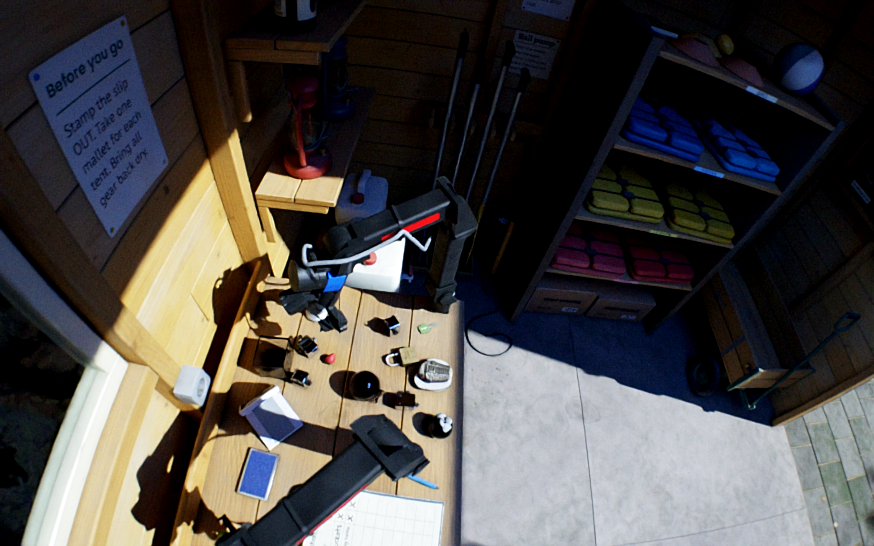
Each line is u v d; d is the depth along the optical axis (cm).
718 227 159.8
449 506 80.5
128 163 54.0
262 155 114.6
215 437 79.3
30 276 34.3
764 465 184.3
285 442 82.9
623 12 114.3
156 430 68.8
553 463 174.9
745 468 182.4
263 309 103.1
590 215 157.8
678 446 187.5
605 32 128.3
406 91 174.7
